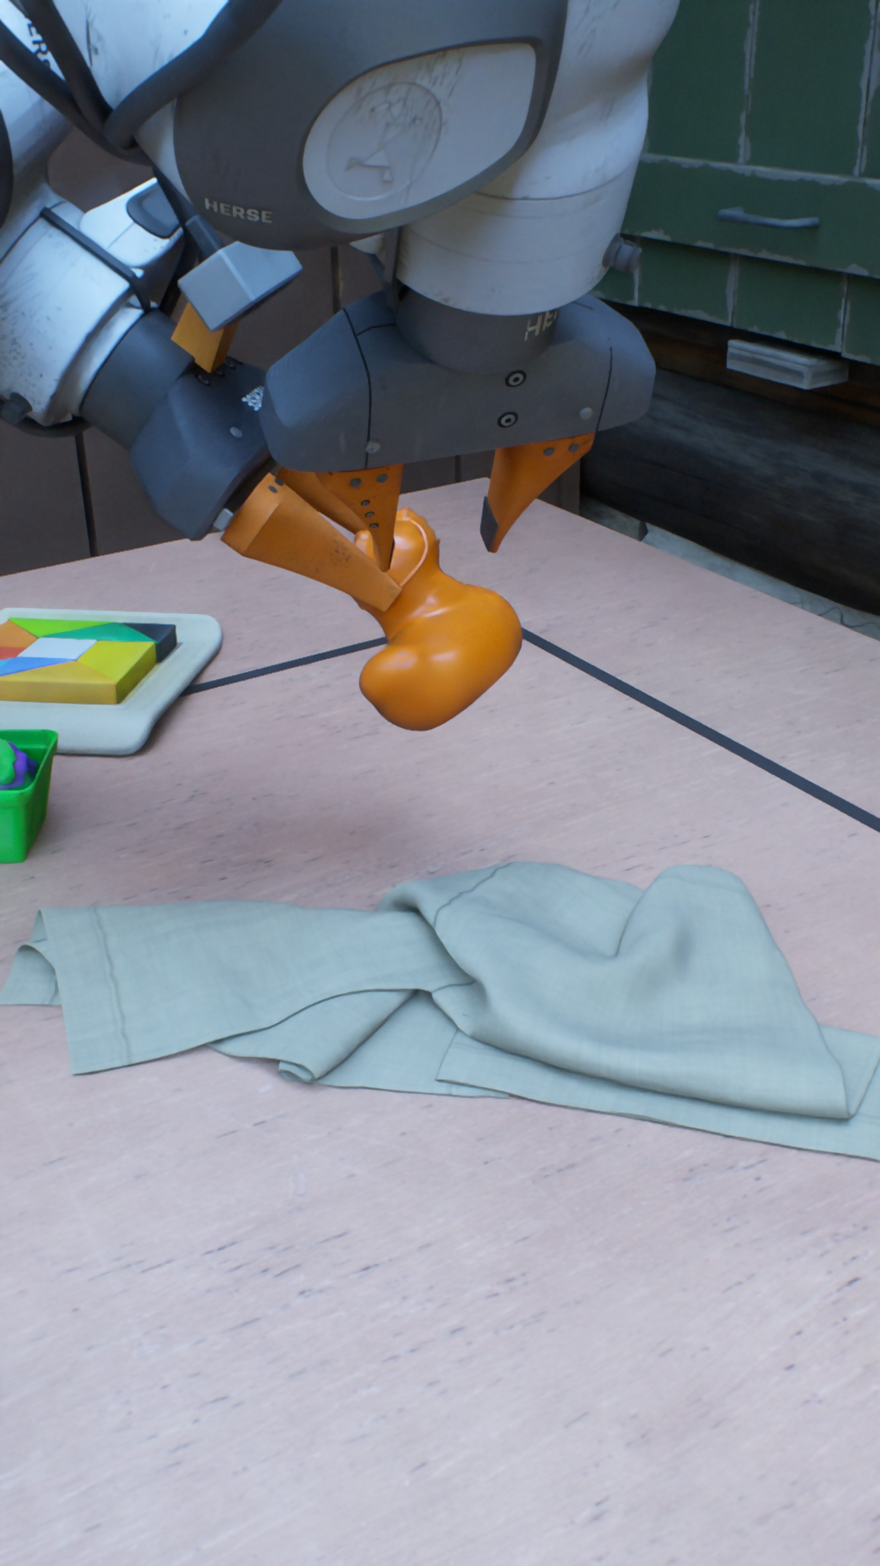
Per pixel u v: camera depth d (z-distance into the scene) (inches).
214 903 28.50
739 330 54.35
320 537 26.01
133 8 14.45
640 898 28.42
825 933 28.65
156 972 26.91
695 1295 20.82
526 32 14.88
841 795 33.47
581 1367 19.77
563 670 39.88
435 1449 18.70
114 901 30.16
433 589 27.24
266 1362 19.94
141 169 50.78
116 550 55.69
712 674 39.46
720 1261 21.36
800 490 55.22
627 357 22.49
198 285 24.49
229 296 24.49
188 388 25.78
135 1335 20.39
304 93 14.14
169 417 25.27
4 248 25.00
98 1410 19.32
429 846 31.84
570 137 17.50
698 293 53.81
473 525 50.76
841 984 27.18
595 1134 23.77
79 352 25.54
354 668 40.27
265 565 47.63
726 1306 20.63
